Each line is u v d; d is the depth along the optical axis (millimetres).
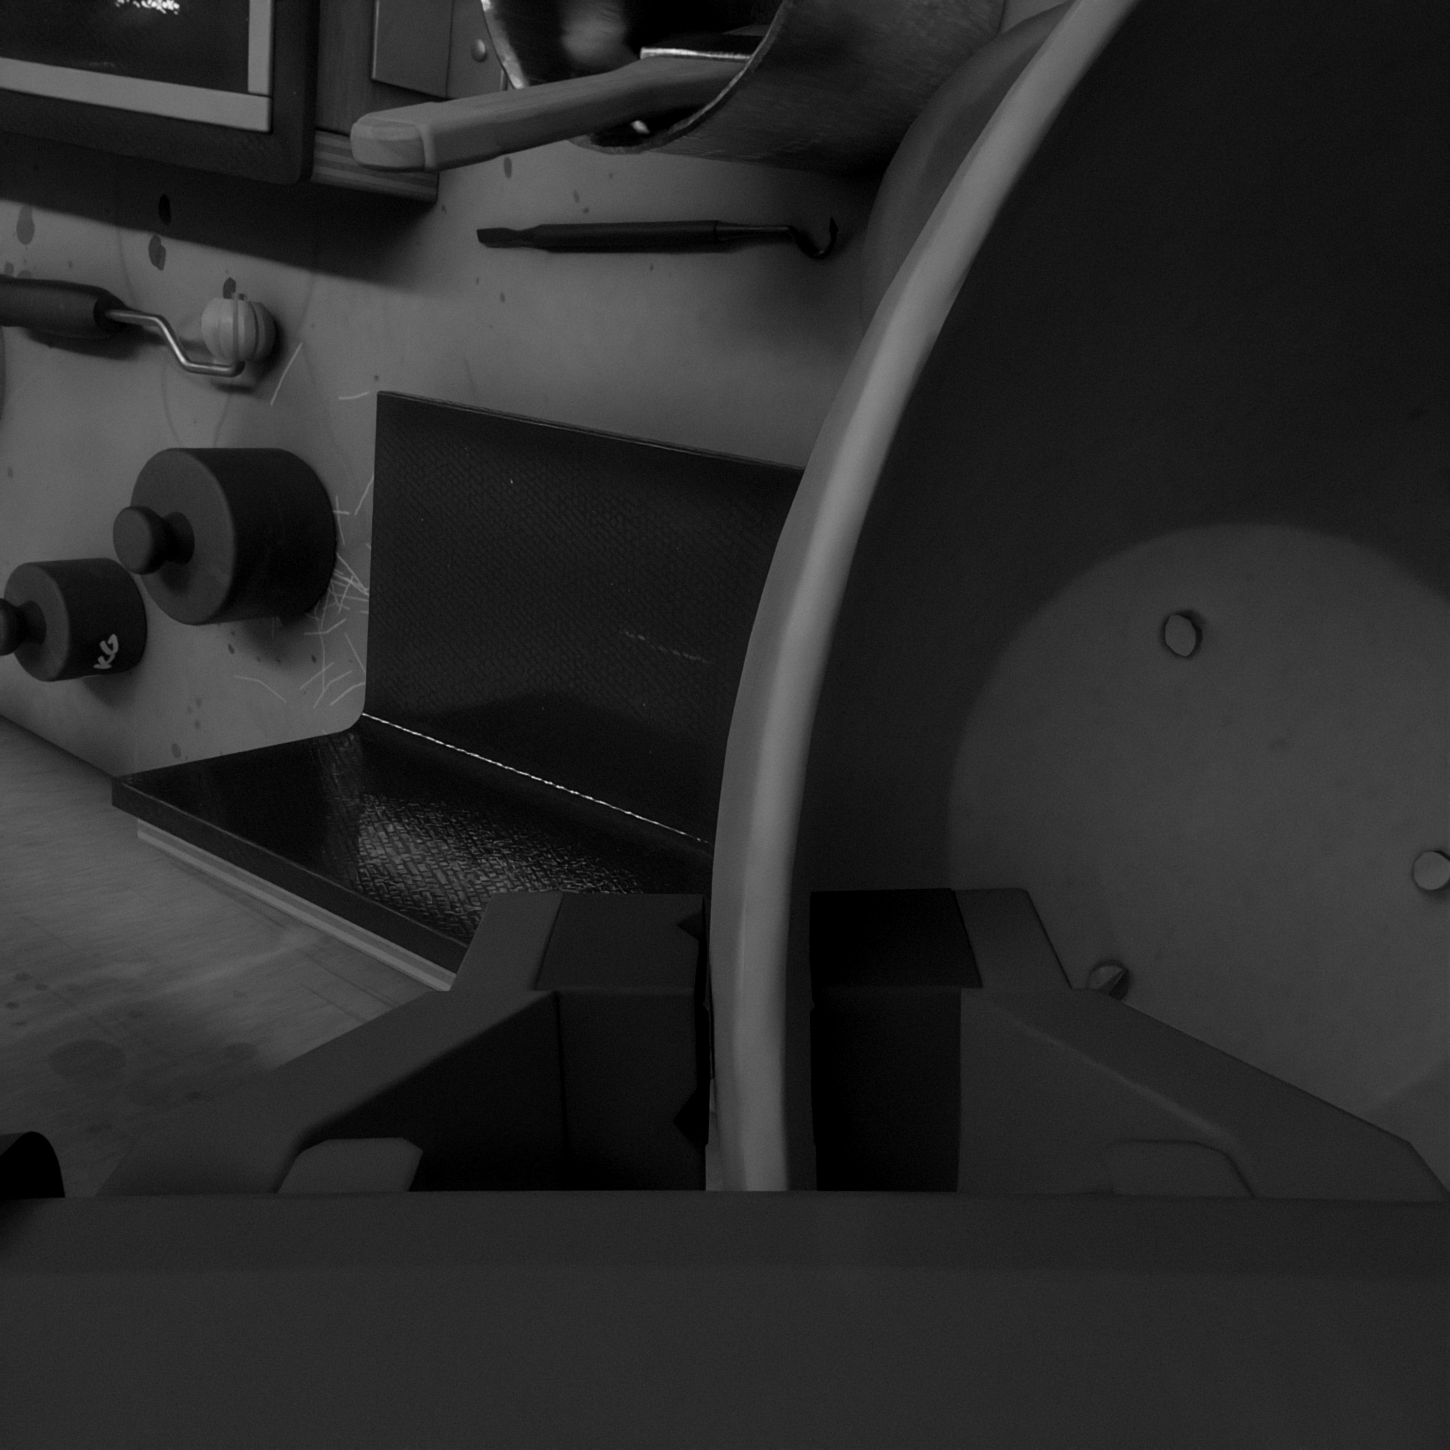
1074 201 124
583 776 564
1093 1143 74
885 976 85
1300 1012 203
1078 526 187
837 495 74
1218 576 200
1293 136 140
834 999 84
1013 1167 81
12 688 874
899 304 75
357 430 653
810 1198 51
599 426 568
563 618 556
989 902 94
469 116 342
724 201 516
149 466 654
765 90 379
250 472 645
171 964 651
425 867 494
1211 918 201
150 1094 559
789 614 74
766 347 516
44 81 620
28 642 757
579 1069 85
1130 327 158
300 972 661
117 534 636
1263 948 202
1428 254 163
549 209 565
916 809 185
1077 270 139
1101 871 198
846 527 74
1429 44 134
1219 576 200
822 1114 90
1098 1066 73
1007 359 144
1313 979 203
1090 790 198
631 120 386
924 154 379
